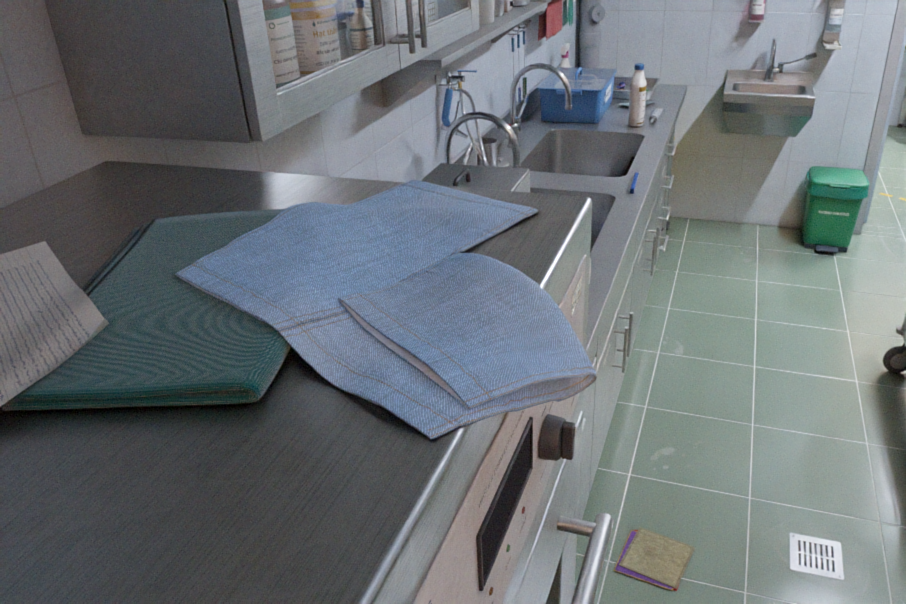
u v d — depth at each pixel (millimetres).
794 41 3725
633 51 4044
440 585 433
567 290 695
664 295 3584
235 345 510
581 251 744
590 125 3081
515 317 542
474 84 2589
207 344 516
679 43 3936
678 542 2226
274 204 800
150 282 611
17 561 369
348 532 377
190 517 392
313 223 687
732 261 3861
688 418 2752
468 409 459
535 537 714
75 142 1037
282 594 345
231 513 393
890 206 4390
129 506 402
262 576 355
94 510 400
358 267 631
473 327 535
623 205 2291
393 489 404
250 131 938
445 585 443
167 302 577
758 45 3797
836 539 2197
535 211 732
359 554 364
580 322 783
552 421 657
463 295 566
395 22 1246
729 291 3582
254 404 480
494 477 521
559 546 870
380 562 359
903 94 5696
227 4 860
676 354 3131
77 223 788
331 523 384
